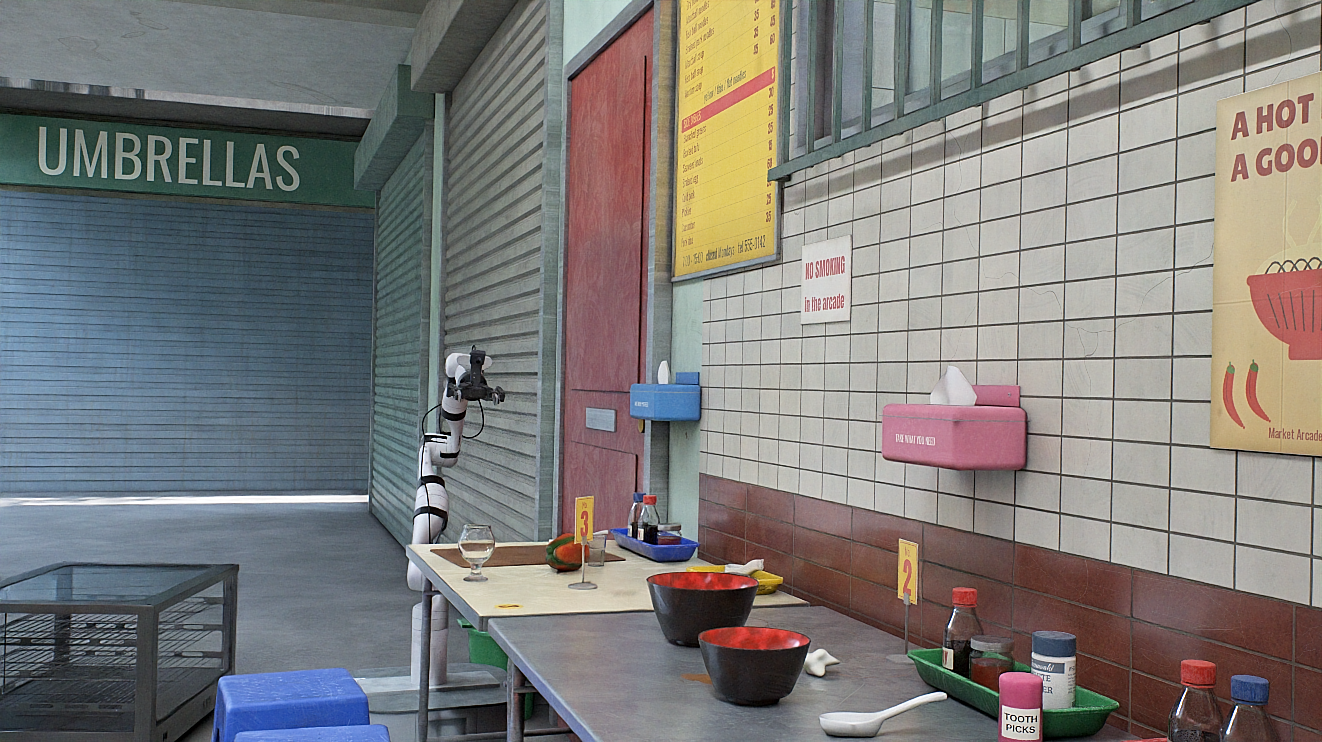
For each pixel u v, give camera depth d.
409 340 8.039
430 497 3.374
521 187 4.748
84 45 8.571
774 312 2.494
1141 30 1.420
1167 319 1.427
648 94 3.208
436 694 3.168
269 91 9.834
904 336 1.998
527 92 4.683
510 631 1.908
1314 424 1.222
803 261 2.358
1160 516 1.431
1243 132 1.319
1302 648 1.236
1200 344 1.377
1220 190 1.348
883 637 1.926
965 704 1.530
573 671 1.655
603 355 3.537
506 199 5.022
